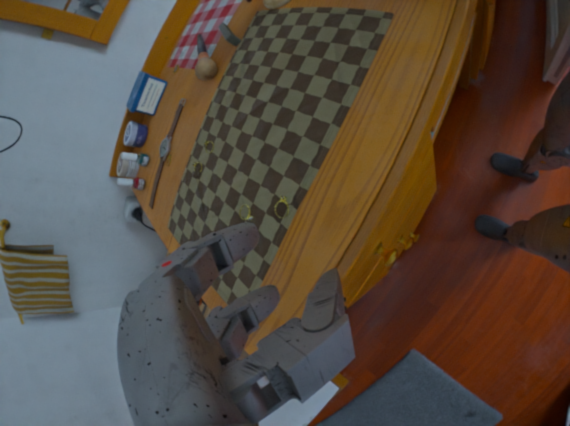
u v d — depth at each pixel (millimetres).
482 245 667
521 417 407
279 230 263
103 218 602
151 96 461
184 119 403
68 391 377
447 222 754
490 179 654
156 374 58
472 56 547
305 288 242
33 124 333
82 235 565
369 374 879
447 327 715
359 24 208
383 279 890
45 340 455
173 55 477
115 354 598
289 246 256
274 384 78
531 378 441
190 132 385
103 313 712
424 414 684
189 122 391
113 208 615
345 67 220
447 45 156
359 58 211
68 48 310
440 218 770
